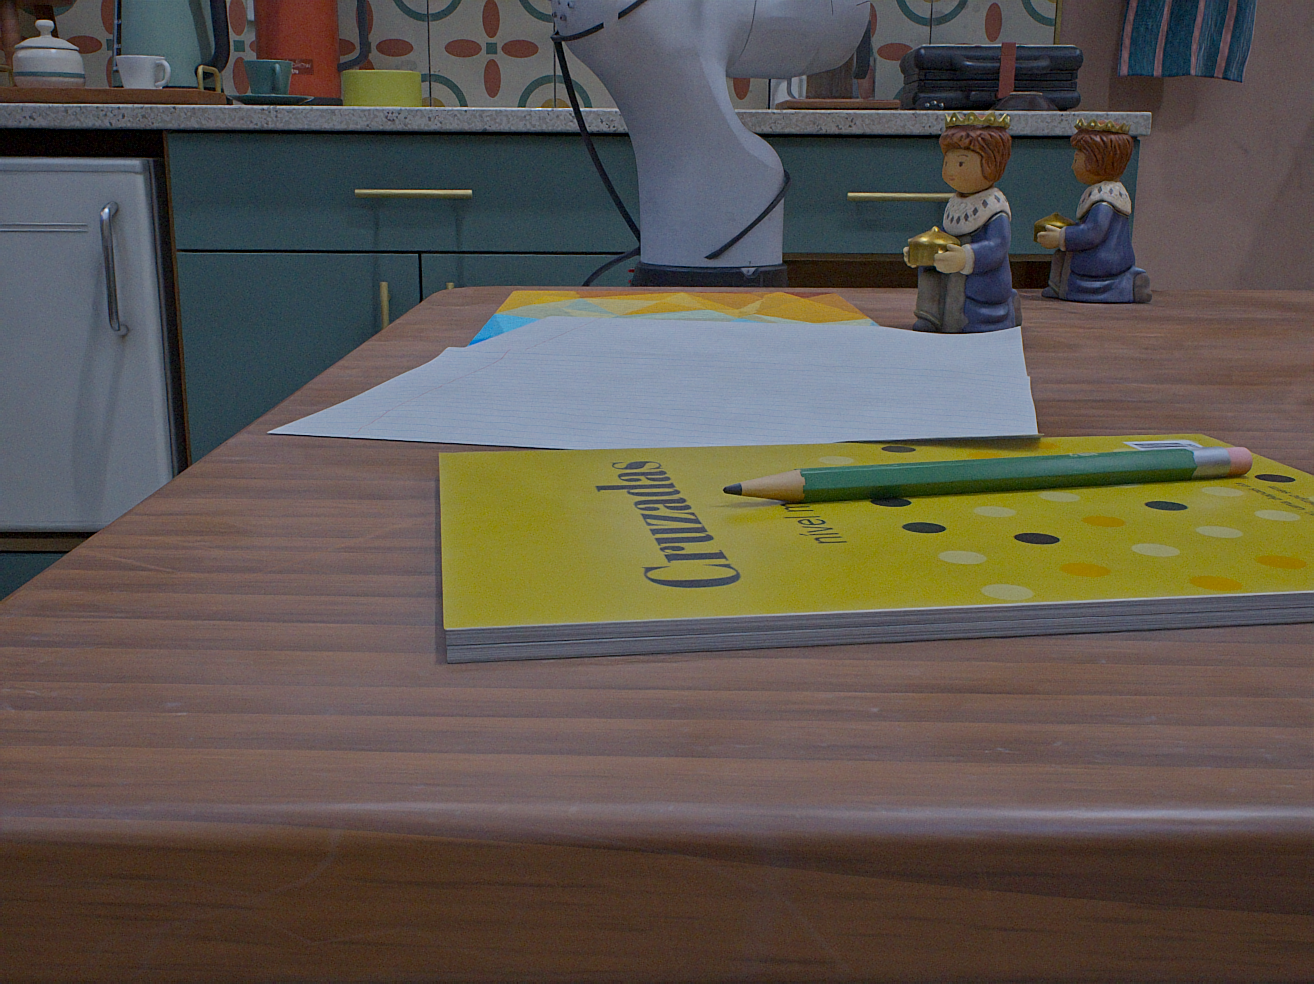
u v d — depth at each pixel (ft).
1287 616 0.816
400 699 0.695
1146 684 0.722
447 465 1.118
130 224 6.016
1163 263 7.673
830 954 0.589
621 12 3.192
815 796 0.594
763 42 3.393
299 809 0.583
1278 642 0.785
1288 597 0.813
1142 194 7.584
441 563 0.923
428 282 6.129
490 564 0.853
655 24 3.228
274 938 0.584
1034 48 6.539
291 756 0.630
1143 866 0.582
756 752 0.637
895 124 5.950
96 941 0.583
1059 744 0.648
